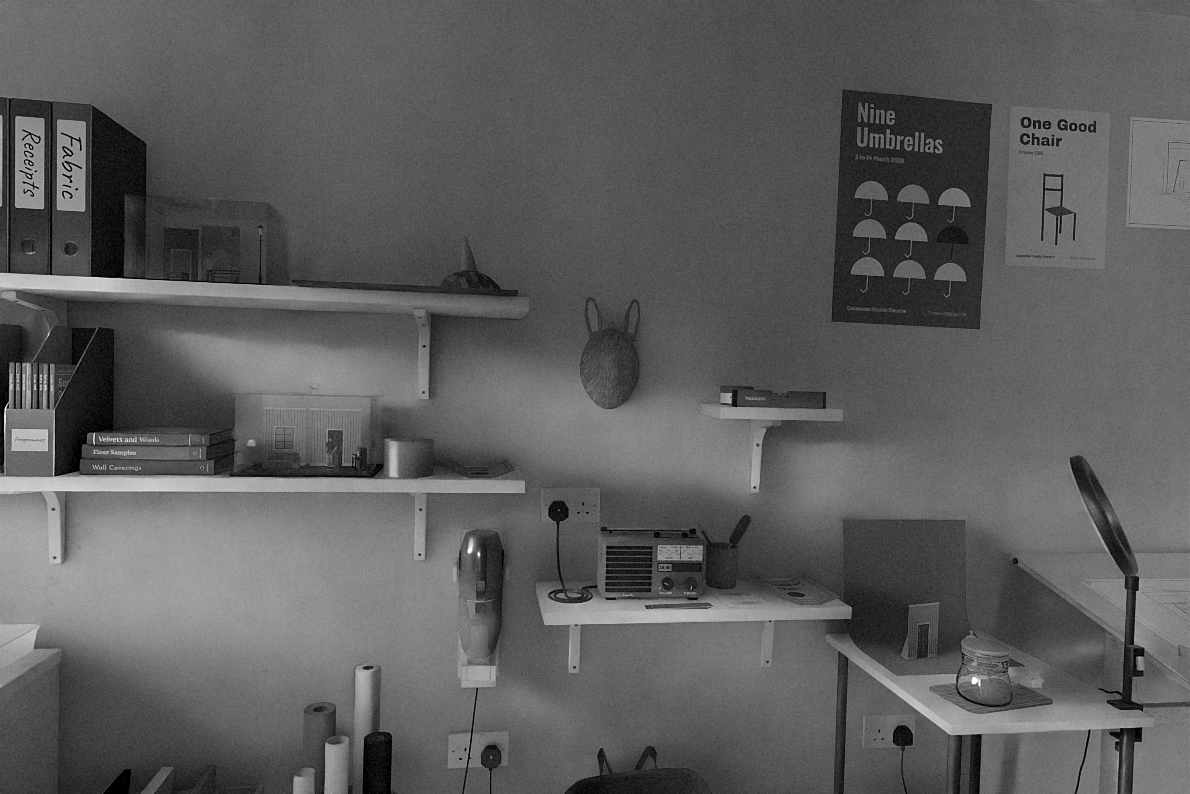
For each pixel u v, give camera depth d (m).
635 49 1.847
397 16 1.760
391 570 1.798
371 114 1.758
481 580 1.650
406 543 1.801
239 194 1.721
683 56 1.865
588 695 1.879
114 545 1.704
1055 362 2.045
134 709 1.721
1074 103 2.030
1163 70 2.066
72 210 1.447
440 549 1.813
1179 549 2.121
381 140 1.764
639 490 1.883
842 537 1.968
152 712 1.727
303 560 1.767
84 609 1.699
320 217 1.749
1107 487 2.081
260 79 1.720
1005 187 2.007
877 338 1.966
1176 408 2.106
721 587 1.825
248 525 1.746
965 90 1.981
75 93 1.664
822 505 1.957
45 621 1.688
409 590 1.805
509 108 1.806
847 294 1.946
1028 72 2.007
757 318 1.915
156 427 1.670
